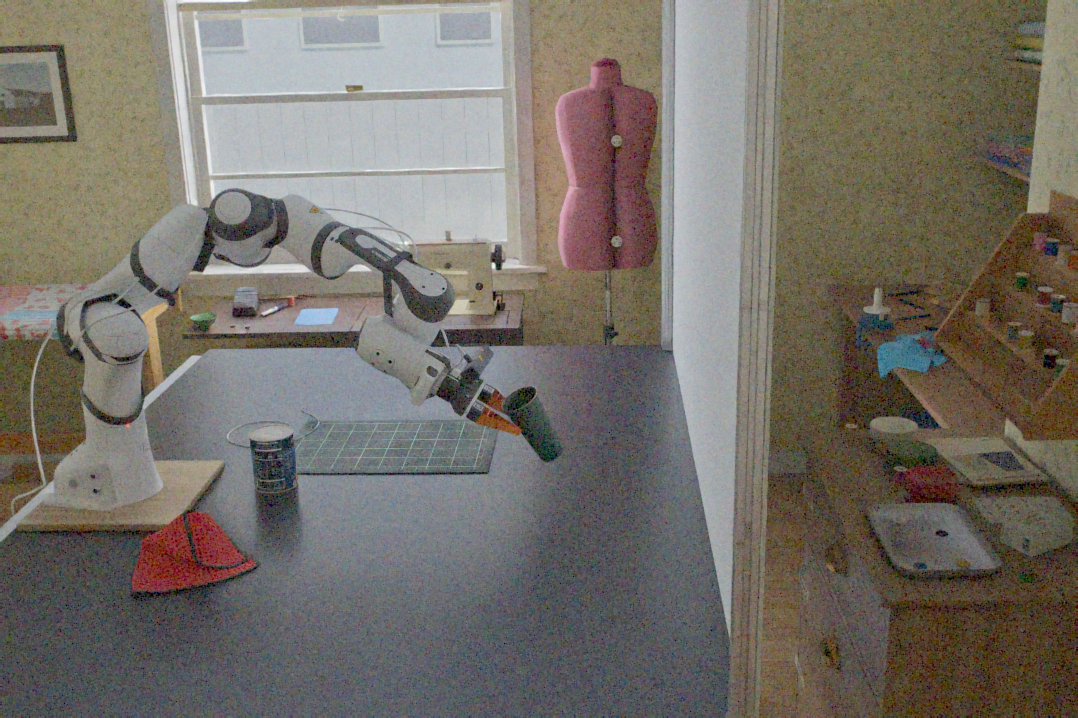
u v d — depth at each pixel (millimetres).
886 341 3490
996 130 4018
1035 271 2057
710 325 1973
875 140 4041
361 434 2545
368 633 1754
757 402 1301
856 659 1972
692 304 2374
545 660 1671
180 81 4084
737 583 1373
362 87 4145
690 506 2153
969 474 2115
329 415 2675
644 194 3783
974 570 1769
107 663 1692
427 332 2167
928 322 3672
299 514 2166
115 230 4215
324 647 1720
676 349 2924
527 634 1740
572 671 1642
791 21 3926
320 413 2689
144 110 4078
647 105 3688
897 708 1801
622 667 1648
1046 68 2121
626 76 3997
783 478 4379
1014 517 1970
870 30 3927
